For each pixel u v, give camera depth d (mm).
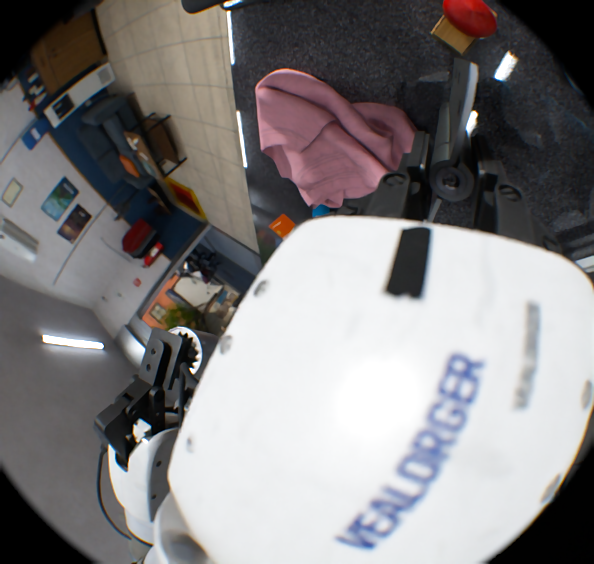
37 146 832
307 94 139
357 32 77
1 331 568
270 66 139
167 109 1454
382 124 134
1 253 829
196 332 146
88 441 840
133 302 3262
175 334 132
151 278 3436
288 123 174
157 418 103
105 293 3258
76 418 933
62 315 1952
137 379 109
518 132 63
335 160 193
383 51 84
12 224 924
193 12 57
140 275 3438
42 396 718
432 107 103
